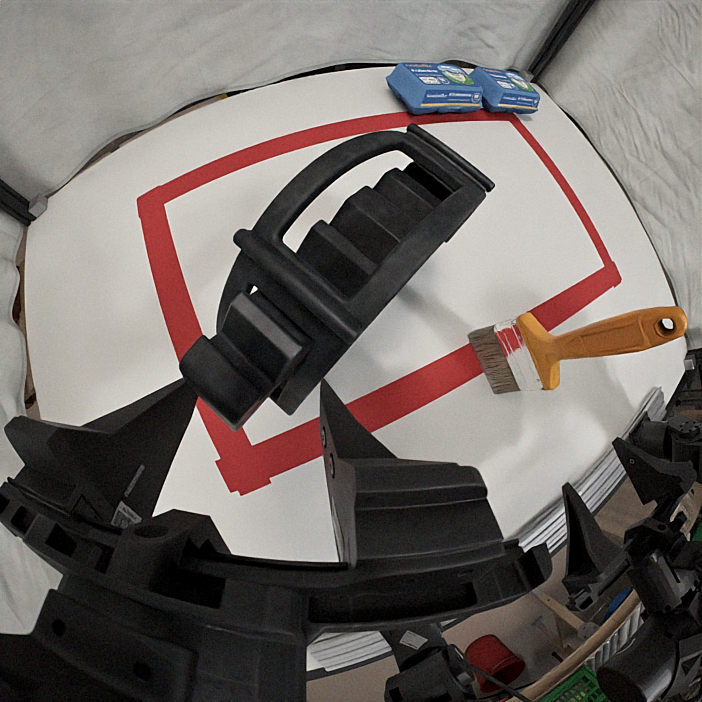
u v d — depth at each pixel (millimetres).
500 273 336
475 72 337
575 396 326
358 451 76
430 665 147
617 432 329
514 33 310
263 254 88
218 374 95
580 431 320
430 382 306
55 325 266
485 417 308
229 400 94
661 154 281
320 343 101
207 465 271
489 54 386
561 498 301
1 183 177
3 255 233
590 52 259
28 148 183
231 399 94
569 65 337
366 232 115
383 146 100
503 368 273
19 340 243
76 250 283
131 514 72
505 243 344
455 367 312
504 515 294
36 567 135
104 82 197
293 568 54
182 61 246
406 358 308
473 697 115
